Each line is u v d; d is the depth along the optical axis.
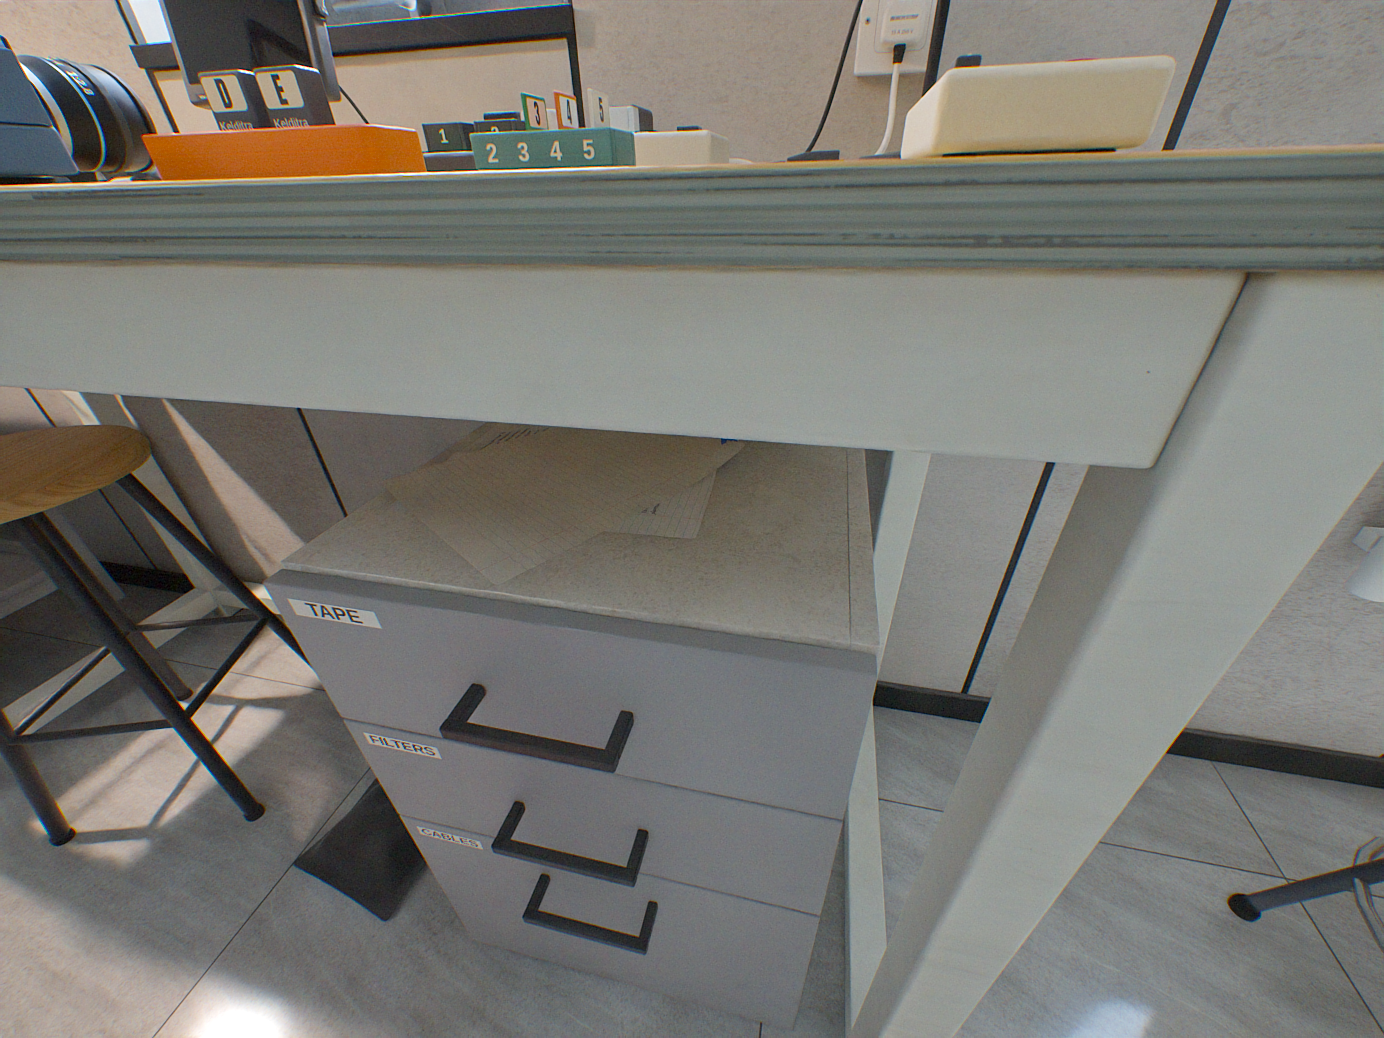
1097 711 0.217
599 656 0.353
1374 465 0.150
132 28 0.726
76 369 0.252
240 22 0.540
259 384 0.232
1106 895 0.790
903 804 0.911
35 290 0.232
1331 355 0.139
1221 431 0.154
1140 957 0.727
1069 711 0.220
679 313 0.177
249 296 0.210
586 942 0.640
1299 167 0.118
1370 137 0.526
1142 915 0.768
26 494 0.638
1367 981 0.701
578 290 0.180
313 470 1.093
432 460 0.554
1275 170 0.119
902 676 1.037
